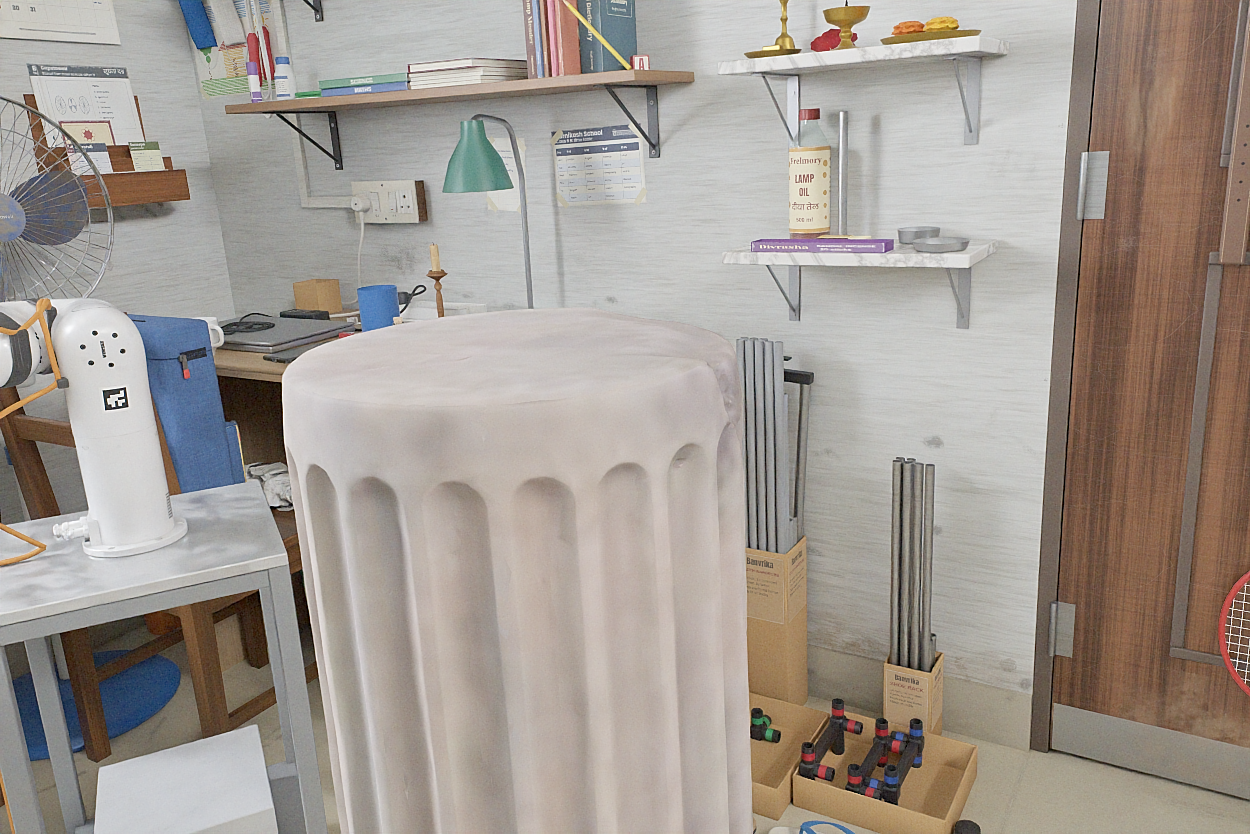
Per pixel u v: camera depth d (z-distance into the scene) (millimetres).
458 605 424
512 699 427
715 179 1874
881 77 1676
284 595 1291
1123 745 1756
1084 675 1760
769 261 1646
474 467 400
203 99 2531
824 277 1814
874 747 1775
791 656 1929
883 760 1802
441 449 400
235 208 2575
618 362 448
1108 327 1598
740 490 484
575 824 453
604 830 450
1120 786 1738
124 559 1292
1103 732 1768
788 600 1886
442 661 427
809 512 1951
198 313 2590
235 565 1257
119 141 2354
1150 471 1621
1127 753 1756
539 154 2061
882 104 1686
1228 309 1510
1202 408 1556
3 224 1806
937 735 1798
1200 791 1719
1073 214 1581
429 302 2214
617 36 1803
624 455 412
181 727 2074
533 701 431
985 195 1640
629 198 1977
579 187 2030
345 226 2394
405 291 2349
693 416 434
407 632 437
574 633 426
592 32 1714
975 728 1881
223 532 1363
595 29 1760
